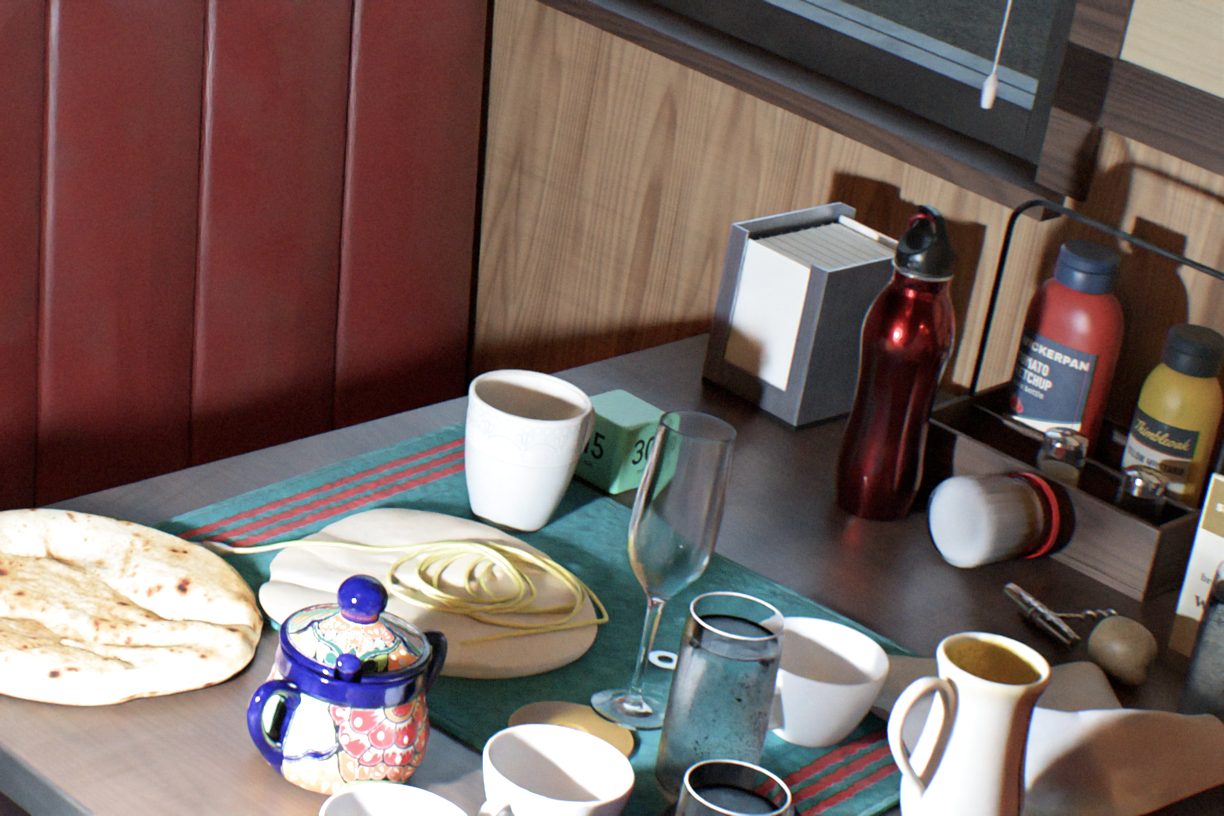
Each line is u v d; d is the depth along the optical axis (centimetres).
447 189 323.7
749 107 305.3
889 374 256.5
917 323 254.7
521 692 226.9
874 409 258.2
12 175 286.2
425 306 325.2
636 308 319.9
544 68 324.4
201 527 243.8
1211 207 269.9
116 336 298.4
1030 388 268.9
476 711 223.6
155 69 294.2
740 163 307.2
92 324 296.5
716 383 281.6
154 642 225.2
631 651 234.6
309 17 305.6
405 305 323.2
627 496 259.5
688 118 311.2
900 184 293.5
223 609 229.0
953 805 211.3
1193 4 268.3
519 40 326.4
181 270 303.0
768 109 303.7
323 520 247.6
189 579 231.2
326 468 256.1
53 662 218.8
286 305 312.1
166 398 304.7
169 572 231.8
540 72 324.9
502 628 231.6
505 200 331.2
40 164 290.0
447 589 237.8
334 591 234.5
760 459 269.5
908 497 260.8
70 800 207.4
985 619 247.7
